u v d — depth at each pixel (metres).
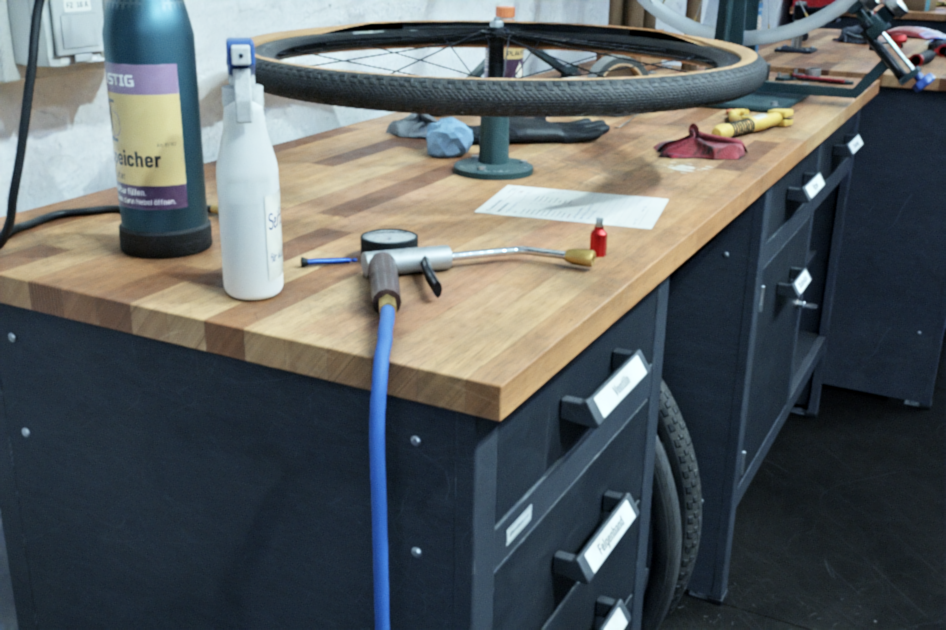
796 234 1.991
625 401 1.183
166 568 1.059
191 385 0.964
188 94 1.034
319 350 0.855
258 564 0.995
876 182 2.648
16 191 0.998
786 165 1.618
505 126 1.434
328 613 0.971
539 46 1.696
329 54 1.768
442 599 0.902
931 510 2.276
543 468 0.987
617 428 1.174
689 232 1.191
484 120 1.431
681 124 1.847
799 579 2.025
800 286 1.915
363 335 0.876
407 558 0.906
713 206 1.304
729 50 1.442
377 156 1.550
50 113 1.274
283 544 0.971
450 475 0.858
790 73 2.430
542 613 1.056
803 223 2.043
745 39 2.104
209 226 1.096
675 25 2.159
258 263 0.936
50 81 1.257
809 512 2.258
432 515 0.879
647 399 1.268
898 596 1.979
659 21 3.248
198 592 1.047
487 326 0.900
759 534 2.172
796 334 2.191
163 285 0.987
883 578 2.033
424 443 0.860
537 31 1.688
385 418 0.871
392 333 0.881
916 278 2.673
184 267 1.039
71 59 1.150
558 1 2.546
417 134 1.689
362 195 1.326
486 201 1.308
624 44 1.616
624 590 1.322
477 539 0.871
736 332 1.769
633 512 1.155
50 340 1.036
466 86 1.089
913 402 2.782
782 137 1.746
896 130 2.591
